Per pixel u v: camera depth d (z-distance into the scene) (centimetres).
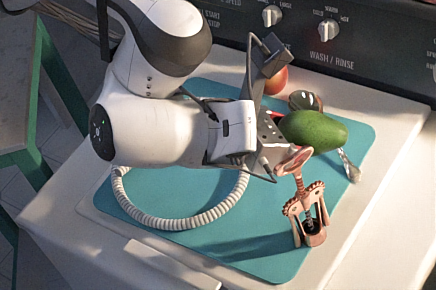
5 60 148.8
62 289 187.9
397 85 121.5
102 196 121.8
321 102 122.0
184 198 117.4
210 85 133.1
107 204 120.4
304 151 93.3
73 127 274.7
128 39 86.5
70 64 266.8
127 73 89.1
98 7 85.9
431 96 118.4
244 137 87.4
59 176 130.9
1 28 156.9
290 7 126.8
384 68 121.4
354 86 125.1
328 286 104.1
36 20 157.7
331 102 124.0
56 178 130.7
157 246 113.1
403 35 115.9
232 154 89.1
